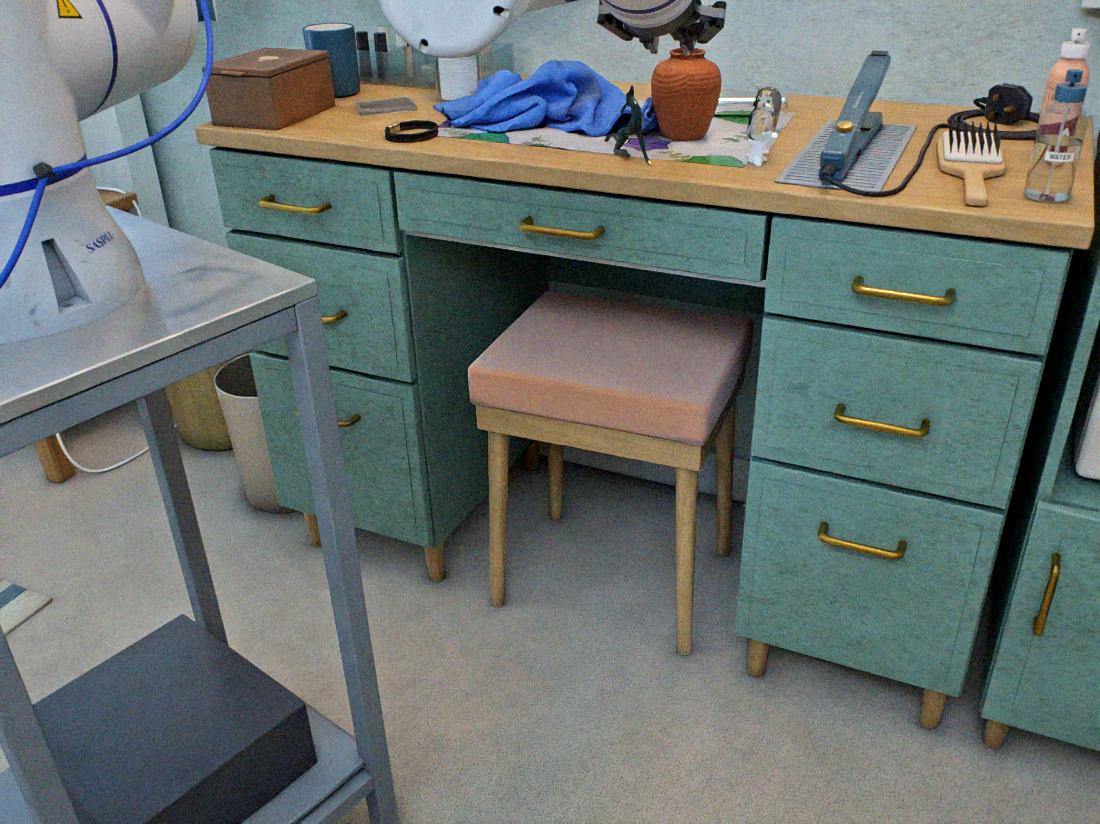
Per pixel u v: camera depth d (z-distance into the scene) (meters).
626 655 1.538
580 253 1.232
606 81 1.391
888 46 1.418
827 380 1.169
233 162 1.400
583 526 1.829
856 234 1.076
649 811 1.291
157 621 1.629
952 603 1.239
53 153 0.780
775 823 1.272
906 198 1.055
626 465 1.959
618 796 1.313
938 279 1.060
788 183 1.105
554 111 1.330
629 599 1.651
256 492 1.868
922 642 1.285
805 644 1.368
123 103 1.978
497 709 1.448
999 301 1.044
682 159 1.197
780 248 1.120
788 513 1.280
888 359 1.125
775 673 1.499
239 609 1.650
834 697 1.454
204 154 2.057
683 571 1.460
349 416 1.539
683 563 1.454
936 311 1.077
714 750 1.375
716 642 1.559
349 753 1.196
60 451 1.971
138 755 1.073
